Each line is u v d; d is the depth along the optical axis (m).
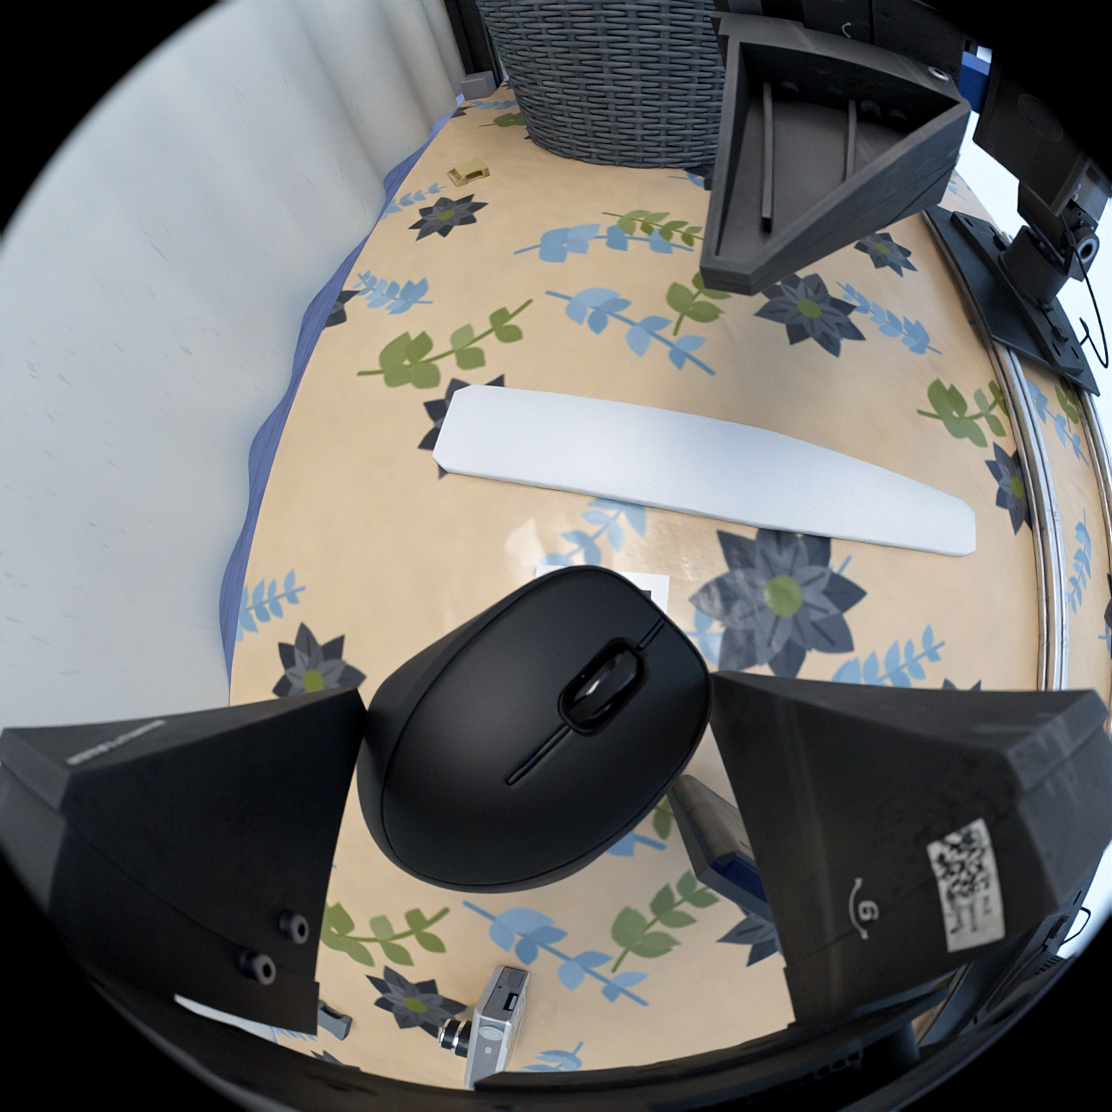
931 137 0.050
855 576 0.230
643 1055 0.163
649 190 0.320
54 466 0.118
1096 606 0.193
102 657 0.149
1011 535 0.221
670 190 0.319
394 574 0.256
